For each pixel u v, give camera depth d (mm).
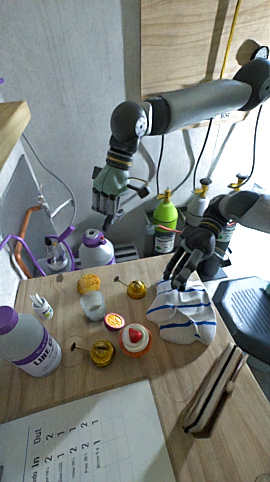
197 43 777
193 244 480
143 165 1084
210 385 337
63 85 803
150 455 358
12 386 448
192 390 421
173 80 838
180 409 401
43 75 774
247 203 430
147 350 437
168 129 468
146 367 455
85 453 365
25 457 368
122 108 391
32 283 640
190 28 748
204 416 311
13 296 599
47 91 807
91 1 680
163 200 1148
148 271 644
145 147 1021
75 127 907
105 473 348
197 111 463
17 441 383
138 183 1152
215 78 860
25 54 732
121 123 396
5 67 745
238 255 1808
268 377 1166
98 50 755
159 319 509
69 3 676
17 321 343
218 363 360
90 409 406
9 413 416
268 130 1075
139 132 412
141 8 695
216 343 481
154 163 1087
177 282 460
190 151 1076
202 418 310
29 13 676
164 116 438
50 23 695
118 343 496
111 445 369
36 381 451
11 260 626
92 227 1310
